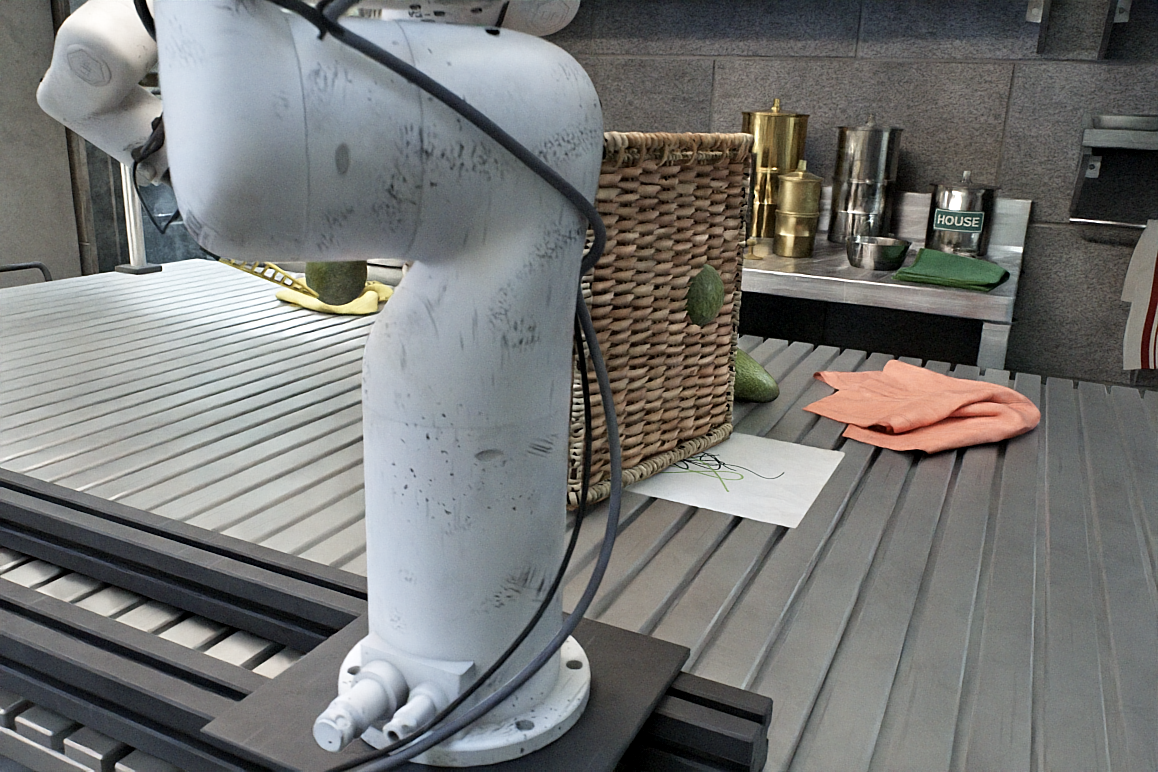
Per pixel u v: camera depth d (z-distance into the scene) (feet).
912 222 6.356
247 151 1.048
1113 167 5.840
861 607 2.235
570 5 2.594
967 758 1.663
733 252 2.995
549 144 1.194
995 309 4.501
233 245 1.130
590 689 1.557
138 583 2.074
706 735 1.511
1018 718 1.775
